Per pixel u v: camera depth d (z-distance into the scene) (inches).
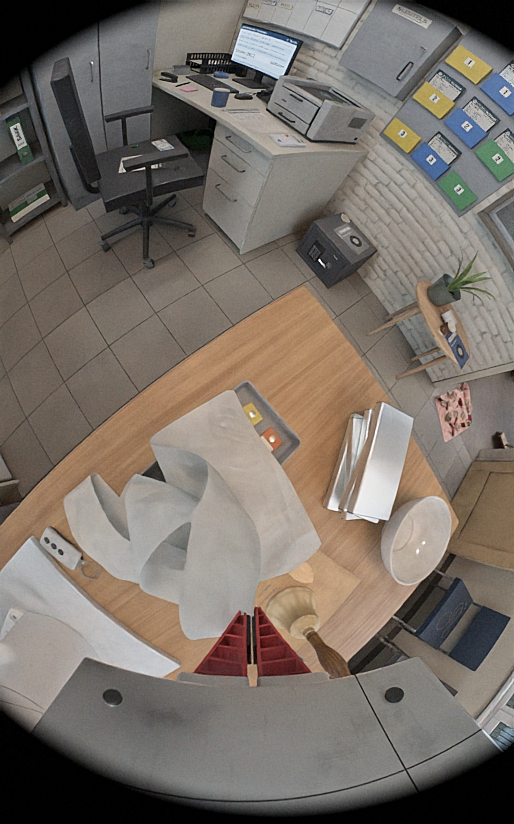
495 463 64.03
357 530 14.10
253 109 29.22
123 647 8.04
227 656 3.13
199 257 52.11
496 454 68.14
